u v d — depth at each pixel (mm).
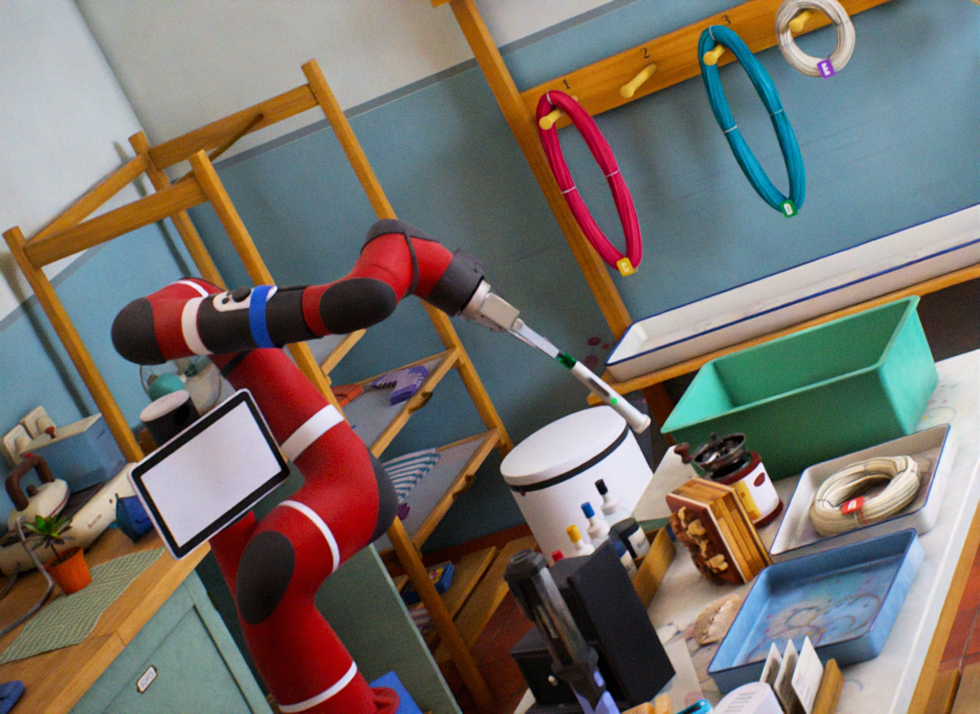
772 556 3973
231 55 6709
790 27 5947
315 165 6757
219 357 4155
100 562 5514
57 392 6204
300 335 3879
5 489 5929
